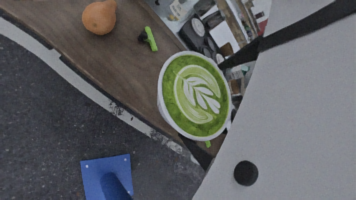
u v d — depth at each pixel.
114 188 0.639
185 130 0.103
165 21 0.366
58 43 0.158
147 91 0.282
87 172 0.763
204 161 0.064
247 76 0.661
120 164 0.964
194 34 0.476
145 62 0.290
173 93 0.106
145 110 0.271
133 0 0.285
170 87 0.106
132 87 0.256
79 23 0.185
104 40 0.222
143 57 0.287
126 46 0.258
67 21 0.168
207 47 0.503
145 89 0.279
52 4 0.151
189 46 0.438
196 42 0.474
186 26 0.443
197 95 0.120
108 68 0.224
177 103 0.106
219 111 0.133
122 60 0.247
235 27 3.438
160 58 0.326
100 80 0.210
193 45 0.430
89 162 0.793
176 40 0.389
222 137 0.510
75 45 0.180
